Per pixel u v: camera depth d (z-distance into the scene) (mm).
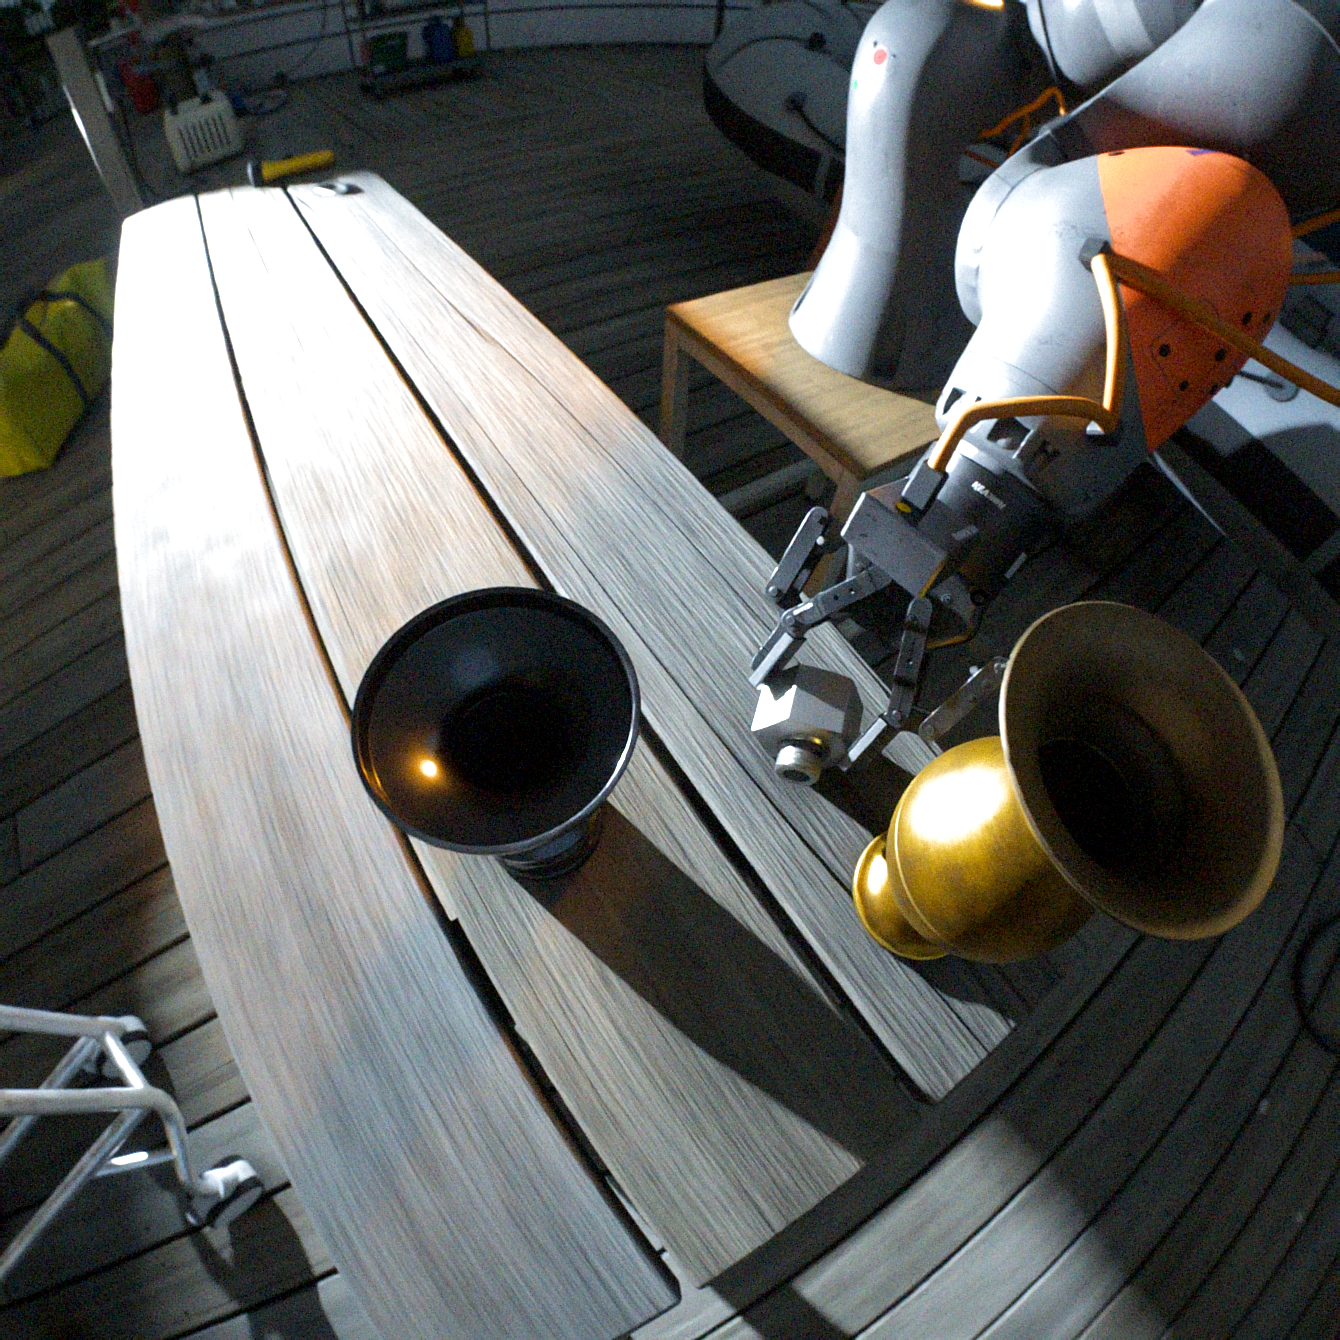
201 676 399
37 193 3038
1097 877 159
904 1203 757
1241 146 208
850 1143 288
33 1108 374
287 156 867
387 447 519
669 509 496
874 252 629
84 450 1447
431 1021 308
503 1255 250
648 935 340
